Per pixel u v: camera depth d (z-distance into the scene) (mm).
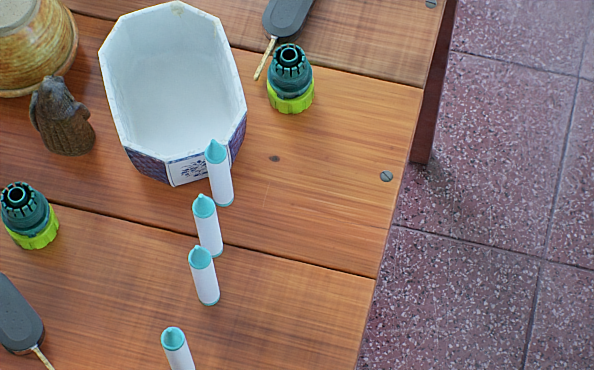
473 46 1863
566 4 1891
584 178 1767
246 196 943
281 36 986
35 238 910
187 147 956
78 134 934
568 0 1894
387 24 1005
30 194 899
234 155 937
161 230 932
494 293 1698
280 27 987
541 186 1763
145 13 944
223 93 973
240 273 916
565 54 1854
